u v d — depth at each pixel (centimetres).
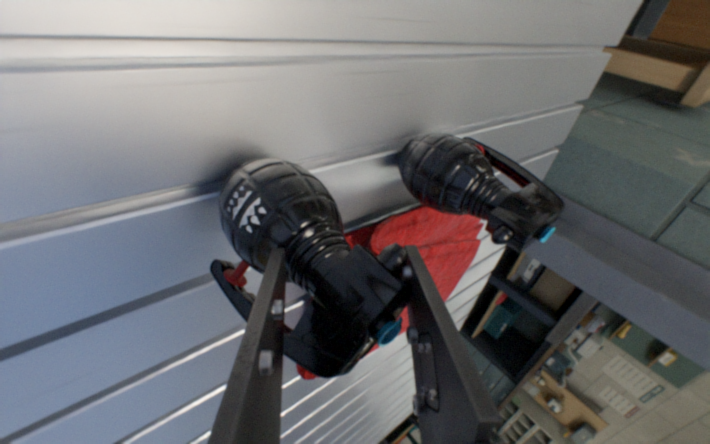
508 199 19.8
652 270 50.6
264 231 13.2
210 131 15.2
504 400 385.6
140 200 15.9
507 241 18.9
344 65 17.7
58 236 13.7
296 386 36.2
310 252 12.8
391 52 20.8
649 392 329.7
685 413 311.8
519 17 24.9
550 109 39.9
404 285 11.4
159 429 25.2
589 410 368.8
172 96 13.5
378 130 22.1
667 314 46.3
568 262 54.5
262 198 13.5
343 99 18.9
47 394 17.5
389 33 18.4
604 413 371.1
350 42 17.3
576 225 57.5
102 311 16.9
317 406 43.7
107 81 12.0
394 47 20.7
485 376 401.6
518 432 452.7
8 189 11.9
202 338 22.6
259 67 15.0
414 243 28.7
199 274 19.4
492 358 387.9
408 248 12.8
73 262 14.7
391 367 55.4
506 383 379.9
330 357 12.2
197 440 29.7
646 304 47.8
